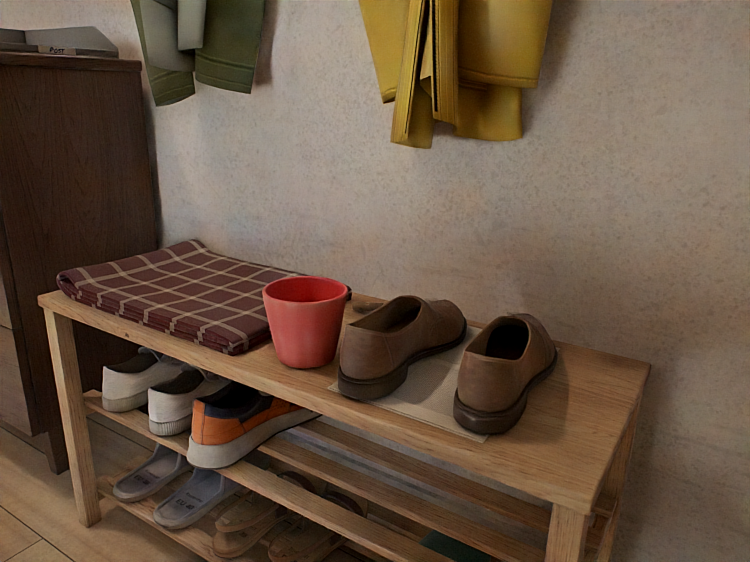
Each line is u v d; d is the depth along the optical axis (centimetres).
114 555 105.1
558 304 86.0
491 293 91.5
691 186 72.7
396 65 80.8
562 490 52.9
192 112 117.6
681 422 80.6
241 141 112.3
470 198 89.3
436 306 83.3
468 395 59.6
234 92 110.1
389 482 112.0
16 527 111.3
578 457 57.4
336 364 75.8
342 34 94.3
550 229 83.8
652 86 72.3
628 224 77.9
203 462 86.2
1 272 104.4
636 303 79.9
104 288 94.1
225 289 96.0
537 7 69.5
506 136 80.4
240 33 99.3
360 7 84.2
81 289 93.9
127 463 118.7
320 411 67.5
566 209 81.8
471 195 89.1
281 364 75.4
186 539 99.1
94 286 94.9
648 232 76.8
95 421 146.8
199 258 112.0
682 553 85.2
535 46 72.3
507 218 86.9
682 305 76.8
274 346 80.6
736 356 74.8
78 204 114.0
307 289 79.7
